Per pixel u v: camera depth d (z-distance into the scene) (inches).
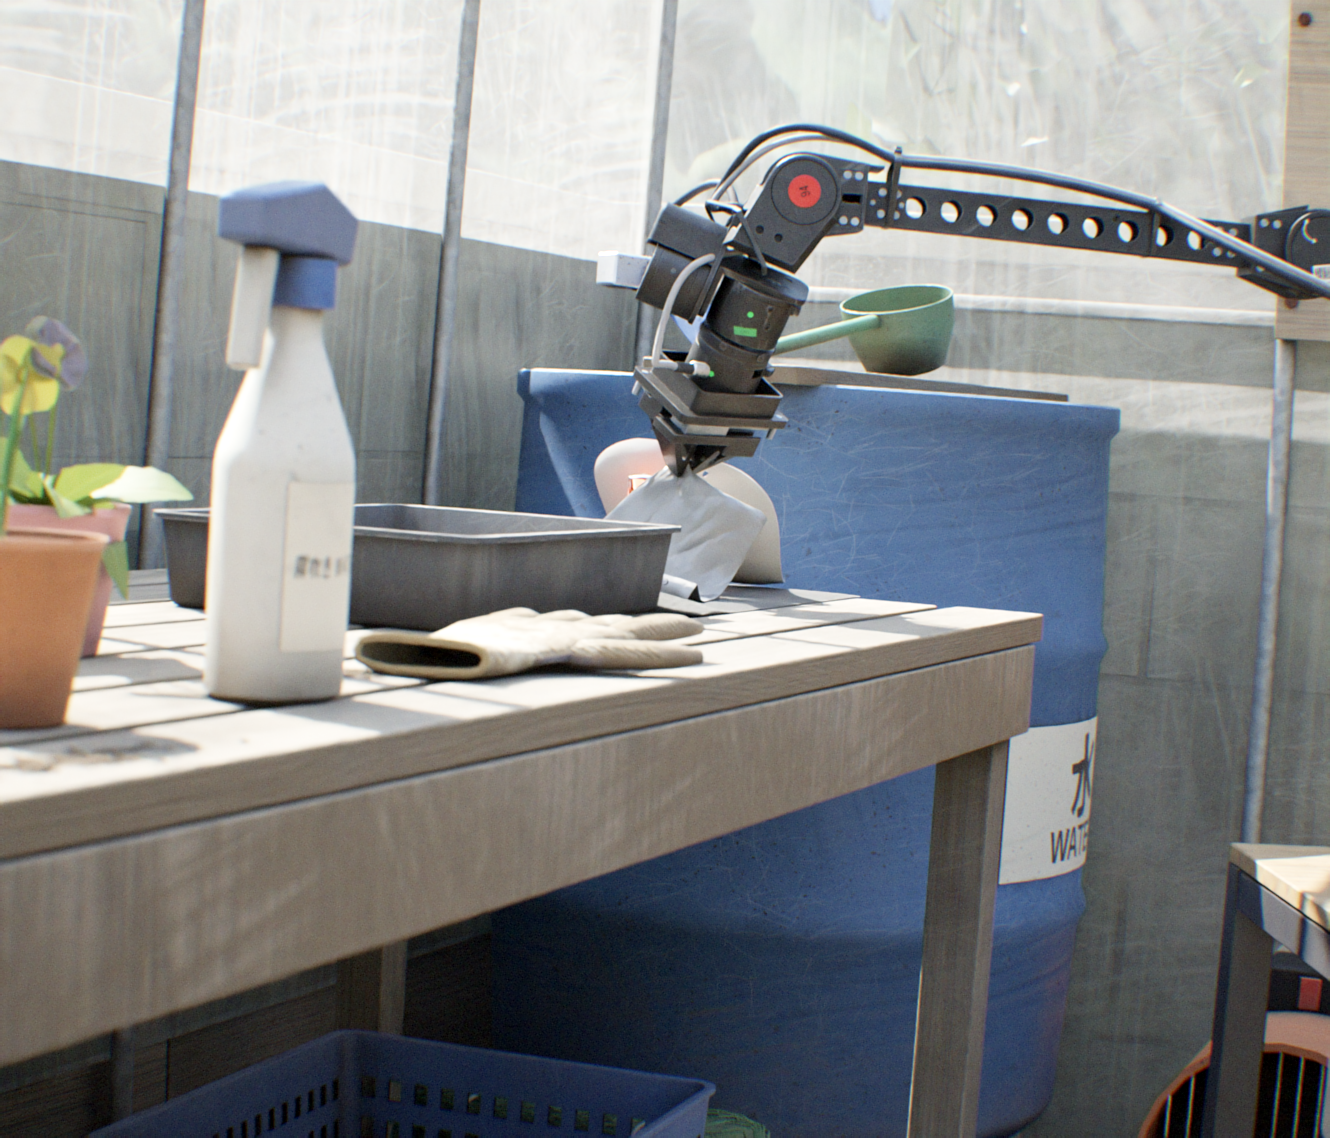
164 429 86.44
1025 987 99.01
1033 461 96.69
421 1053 82.94
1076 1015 120.90
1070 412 97.49
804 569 94.18
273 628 48.16
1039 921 98.79
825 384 93.75
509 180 116.01
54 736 42.66
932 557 94.79
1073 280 119.93
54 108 84.81
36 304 85.78
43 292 86.08
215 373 96.35
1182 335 118.22
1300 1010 102.20
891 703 71.90
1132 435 119.20
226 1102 76.11
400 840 46.44
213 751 41.91
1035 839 98.34
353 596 66.28
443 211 110.80
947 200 80.81
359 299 105.70
